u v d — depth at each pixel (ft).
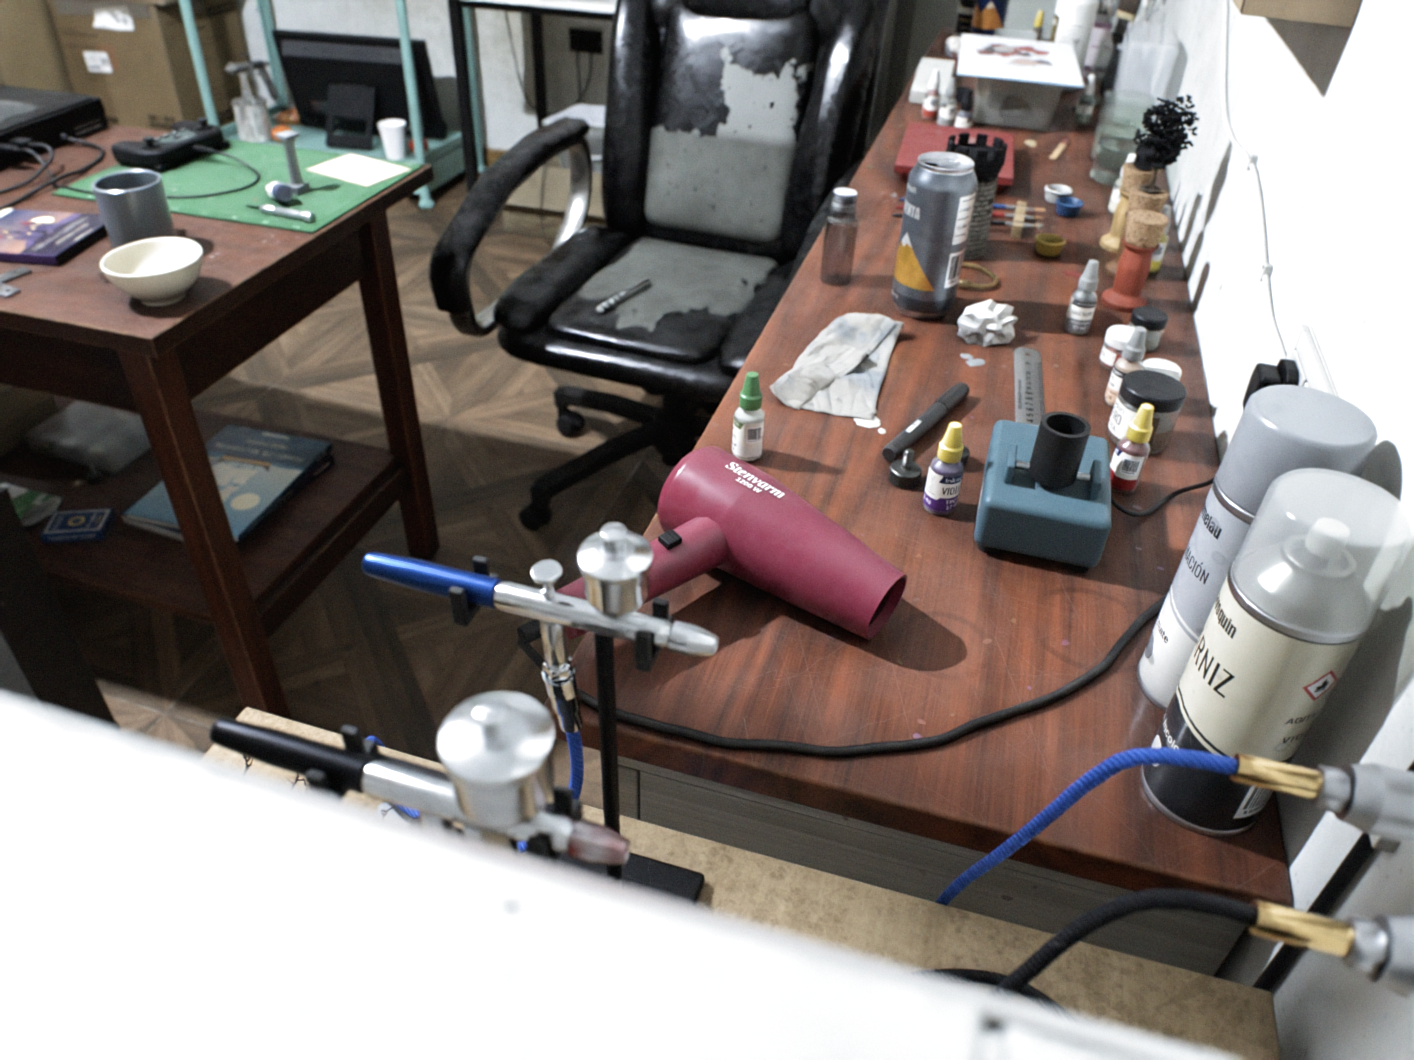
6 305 3.771
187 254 3.903
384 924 0.476
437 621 5.989
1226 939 1.864
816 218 5.483
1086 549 2.346
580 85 11.433
